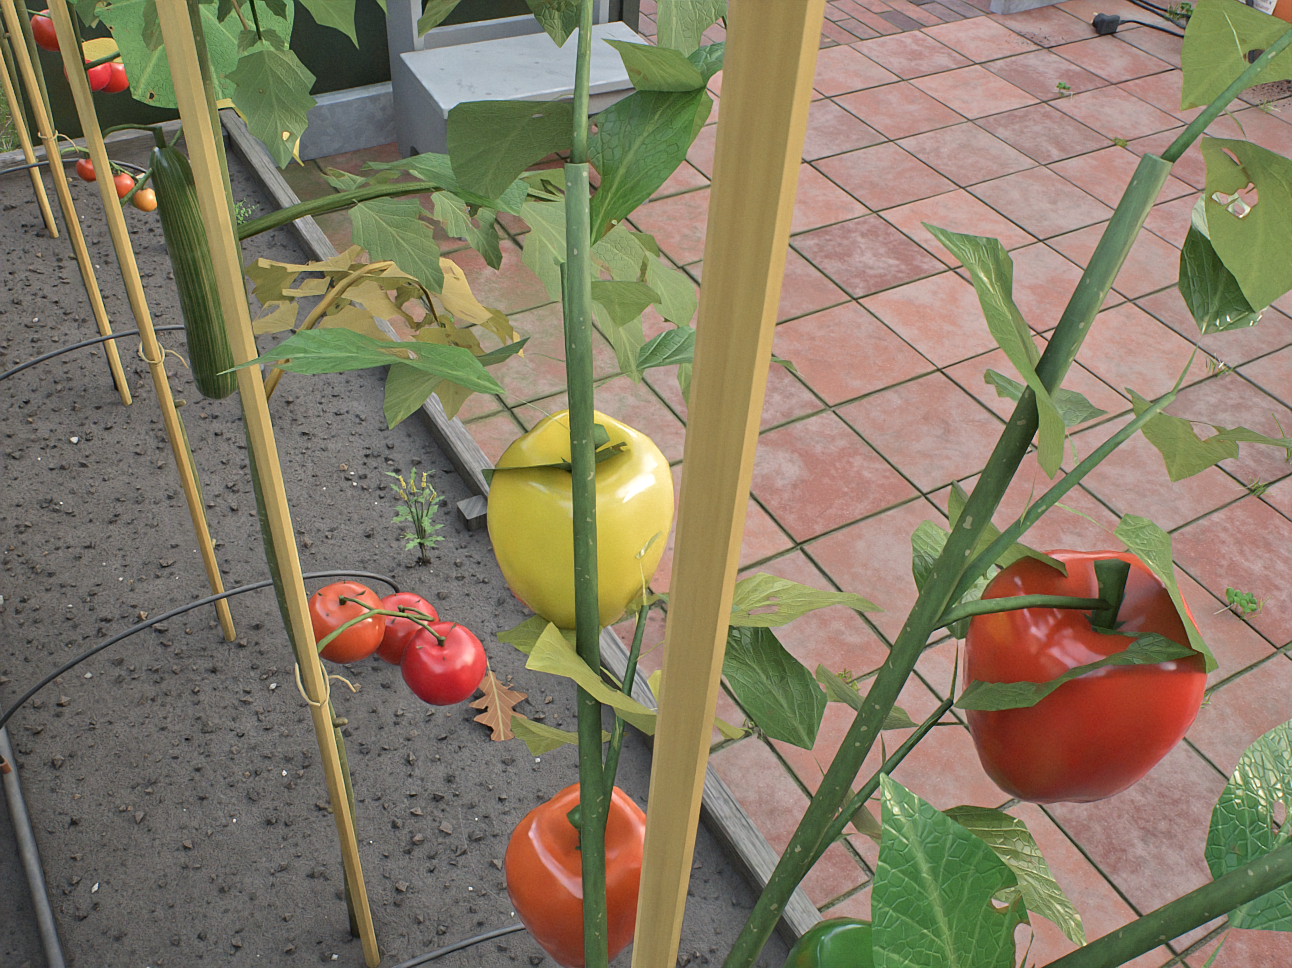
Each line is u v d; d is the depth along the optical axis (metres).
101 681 1.153
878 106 2.456
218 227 0.505
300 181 2.122
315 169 2.155
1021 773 0.390
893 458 1.651
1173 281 2.020
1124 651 0.358
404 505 1.347
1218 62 0.325
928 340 1.860
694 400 0.175
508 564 0.451
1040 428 0.307
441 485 1.376
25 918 0.978
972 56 2.665
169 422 1.002
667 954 0.286
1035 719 0.371
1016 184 2.241
